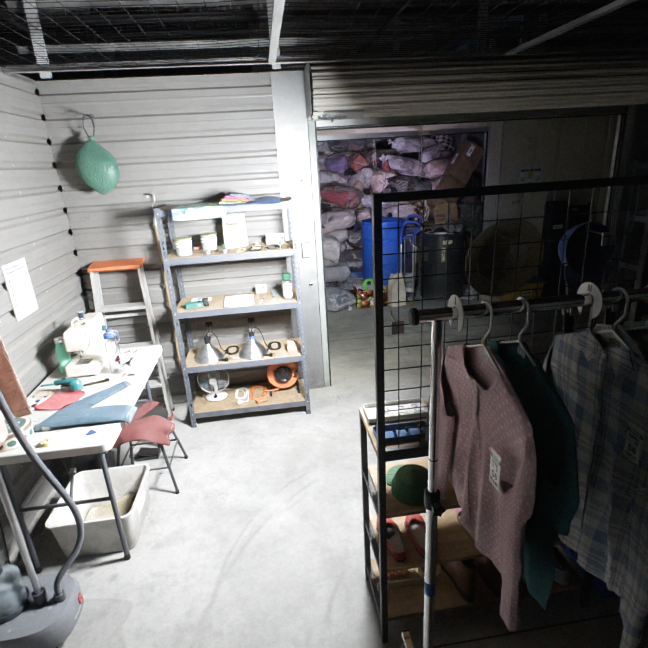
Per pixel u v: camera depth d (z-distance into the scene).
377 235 1.306
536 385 1.035
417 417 1.763
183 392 3.842
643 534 1.081
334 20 5.297
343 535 2.397
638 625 1.126
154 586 2.167
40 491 2.564
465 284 6.845
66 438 2.066
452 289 6.109
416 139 6.978
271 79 3.161
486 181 5.516
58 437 2.078
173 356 3.724
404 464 1.937
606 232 1.418
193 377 3.793
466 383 1.202
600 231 1.538
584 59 3.148
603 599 1.977
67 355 2.724
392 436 1.652
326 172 6.731
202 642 1.898
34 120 2.917
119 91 3.075
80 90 3.048
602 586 1.958
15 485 2.336
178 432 3.432
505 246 1.562
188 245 3.127
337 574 2.173
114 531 2.318
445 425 1.363
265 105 3.225
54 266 3.009
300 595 2.078
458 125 5.248
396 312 5.802
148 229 3.375
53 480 1.793
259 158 3.315
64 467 2.866
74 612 1.927
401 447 1.571
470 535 1.869
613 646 1.789
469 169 6.404
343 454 3.059
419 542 1.858
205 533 2.465
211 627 1.958
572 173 5.611
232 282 3.588
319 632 1.910
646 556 1.074
